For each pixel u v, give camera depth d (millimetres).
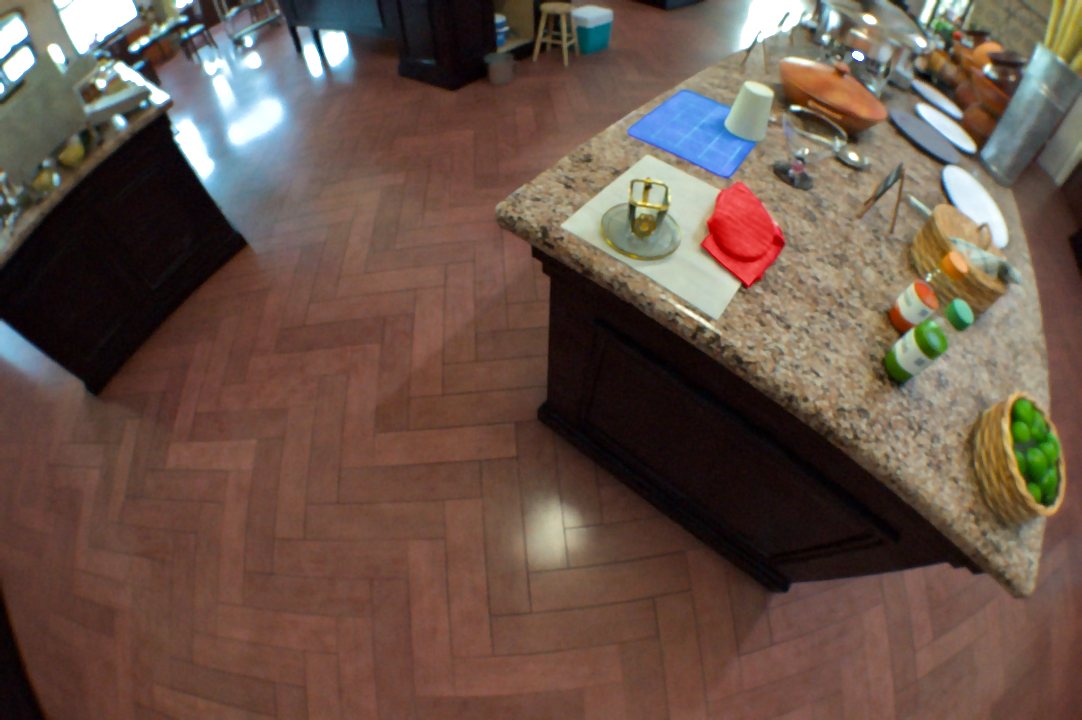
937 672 898
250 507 1277
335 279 1759
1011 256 635
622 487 1327
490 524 1276
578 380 1050
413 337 1605
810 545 823
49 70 618
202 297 1747
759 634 1078
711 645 1075
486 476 1350
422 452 1388
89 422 1410
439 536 1256
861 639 1023
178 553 1172
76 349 1292
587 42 2799
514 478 1346
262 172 2233
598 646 1093
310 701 978
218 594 1118
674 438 924
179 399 1478
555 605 1156
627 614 1137
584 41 2799
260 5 5545
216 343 1611
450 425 1434
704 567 1195
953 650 925
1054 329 1656
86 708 764
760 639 1070
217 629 1057
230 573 1159
